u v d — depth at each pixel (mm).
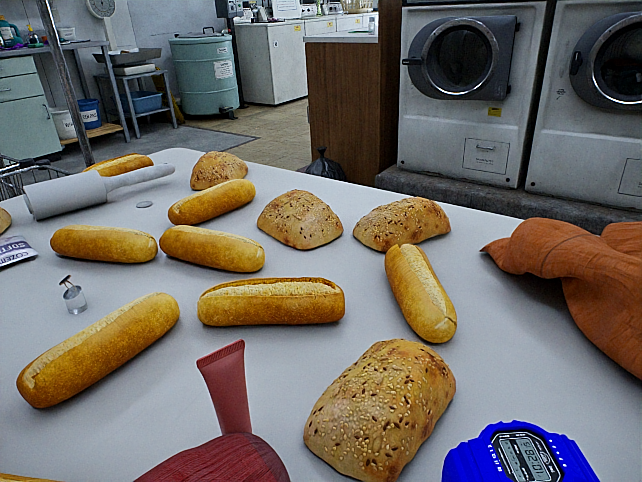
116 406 347
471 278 477
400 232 527
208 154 765
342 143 2797
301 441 311
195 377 369
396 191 2513
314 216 555
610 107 1851
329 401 304
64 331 431
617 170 1946
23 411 347
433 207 547
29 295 490
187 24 5221
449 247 537
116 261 534
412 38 2258
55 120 3888
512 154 2182
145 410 342
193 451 249
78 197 673
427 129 2392
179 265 531
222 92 4878
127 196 736
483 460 214
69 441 320
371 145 2676
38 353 405
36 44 3563
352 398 294
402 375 299
